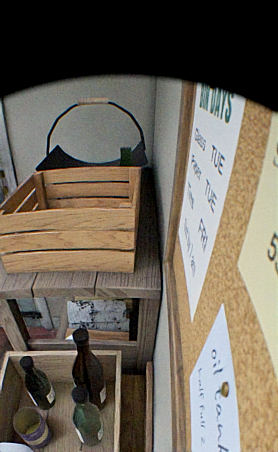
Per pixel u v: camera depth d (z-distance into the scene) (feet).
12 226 1.590
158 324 2.250
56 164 2.492
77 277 1.937
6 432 2.290
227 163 0.379
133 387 2.733
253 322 0.370
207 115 0.417
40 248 1.775
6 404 2.294
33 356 2.326
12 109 2.160
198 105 0.463
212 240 0.547
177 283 1.075
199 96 0.431
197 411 0.693
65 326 4.246
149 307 2.068
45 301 5.944
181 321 0.985
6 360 2.293
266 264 0.306
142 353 2.601
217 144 0.406
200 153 0.548
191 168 0.677
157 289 1.879
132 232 1.635
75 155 3.053
